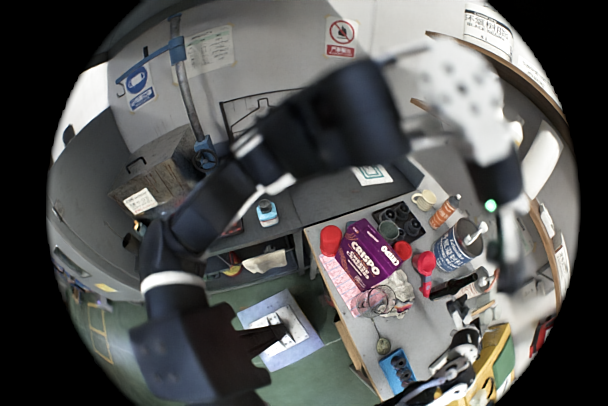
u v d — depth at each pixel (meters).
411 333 0.387
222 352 0.106
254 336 0.267
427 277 0.462
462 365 0.070
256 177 0.194
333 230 0.526
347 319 0.441
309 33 0.561
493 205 0.072
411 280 0.513
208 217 0.165
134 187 0.408
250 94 0.754
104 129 0.274
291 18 0.459
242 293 1.155
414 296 0.448
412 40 0.423
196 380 0.053
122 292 0.395
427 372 0.268
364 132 0.097
